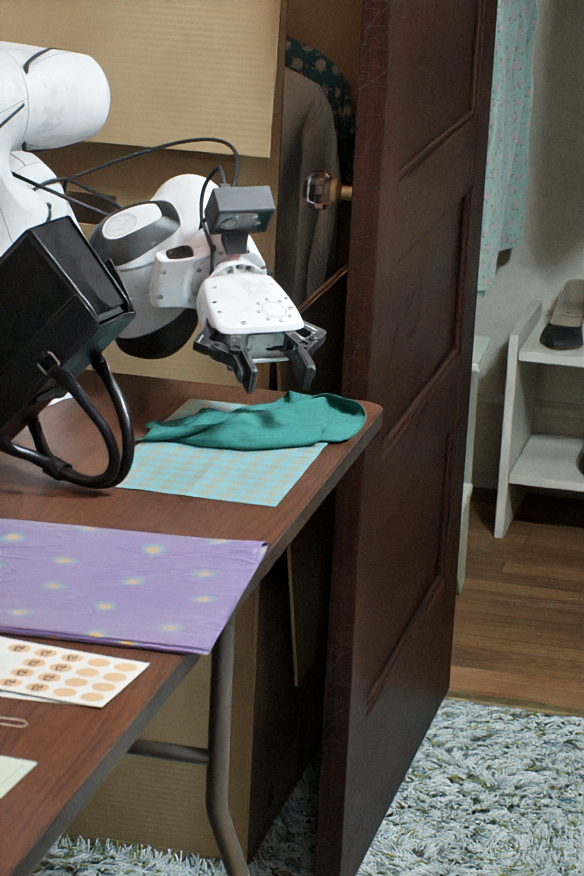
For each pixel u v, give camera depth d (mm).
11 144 2662
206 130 3016
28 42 3055
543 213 4835
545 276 4868
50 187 2914
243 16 2987
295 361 2631
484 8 3512
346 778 3134
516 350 4580
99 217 3594
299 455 2617
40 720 1915
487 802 3565
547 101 4774
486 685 3979
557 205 4824
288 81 3455
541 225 4842
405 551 3448
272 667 3331
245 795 3287
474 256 3673
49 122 2676
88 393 2812
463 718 3859
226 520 2402
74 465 2549
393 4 2864
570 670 4059
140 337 2815
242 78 2997
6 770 1820
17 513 2392
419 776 3641
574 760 3718
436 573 3744
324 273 3503
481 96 3567
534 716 3876
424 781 3621
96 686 1979
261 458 2595
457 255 3597
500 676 4019
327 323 3368
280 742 3437
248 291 2679
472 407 4259
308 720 3611
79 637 2076
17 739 1878
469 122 3504
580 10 4712
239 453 2608
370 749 3284
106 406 2765
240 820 3298
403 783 3612
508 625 4245
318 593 3337
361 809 3269
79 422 2699
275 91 3018
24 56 2675
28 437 2636
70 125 2696
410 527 3466
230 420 2622
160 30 3013
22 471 2521
